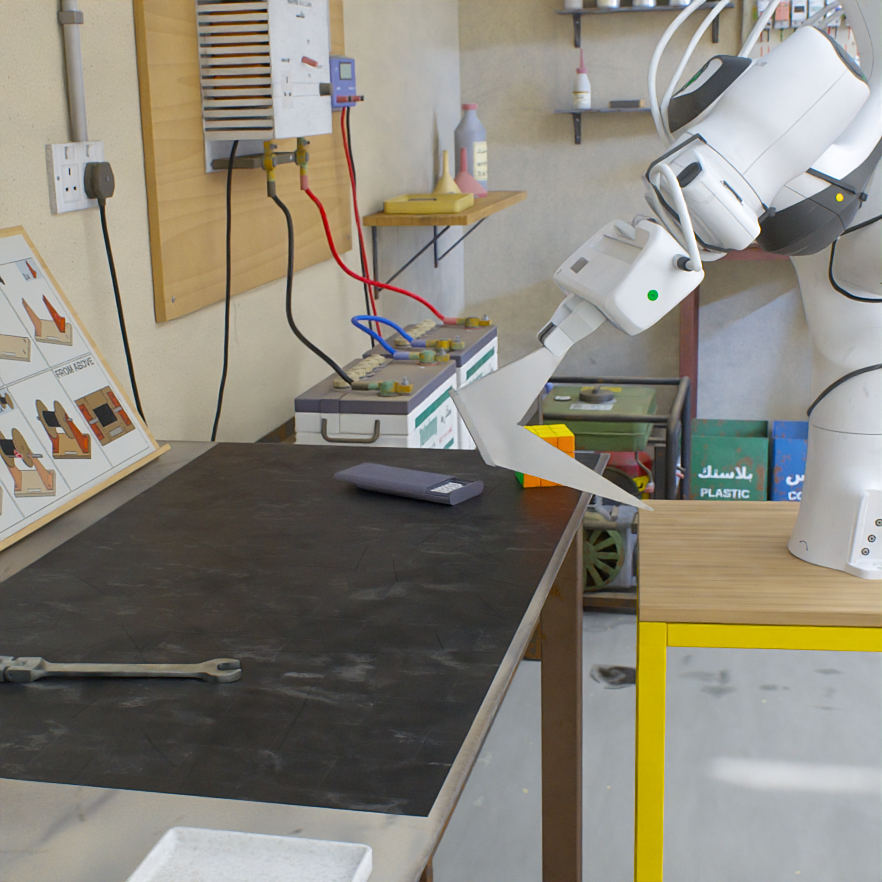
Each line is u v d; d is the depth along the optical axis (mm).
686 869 2334
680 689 3035
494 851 2407
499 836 2456
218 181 2329
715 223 1051
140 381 2106
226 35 2253
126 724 995
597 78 4073
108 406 1677
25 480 1462
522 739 2822
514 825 2491
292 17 2292
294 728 981
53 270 1840
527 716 2926
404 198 3447
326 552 1359
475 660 1090
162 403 2185
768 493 4247
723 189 1044
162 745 960
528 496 1528
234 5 2198
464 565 1310
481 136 3807
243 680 1065
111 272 1946
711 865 2344
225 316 2280
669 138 1204
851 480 1449
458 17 4122
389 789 891
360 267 3214
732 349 4170
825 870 2318
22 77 1749
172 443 1814
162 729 985
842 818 2481
